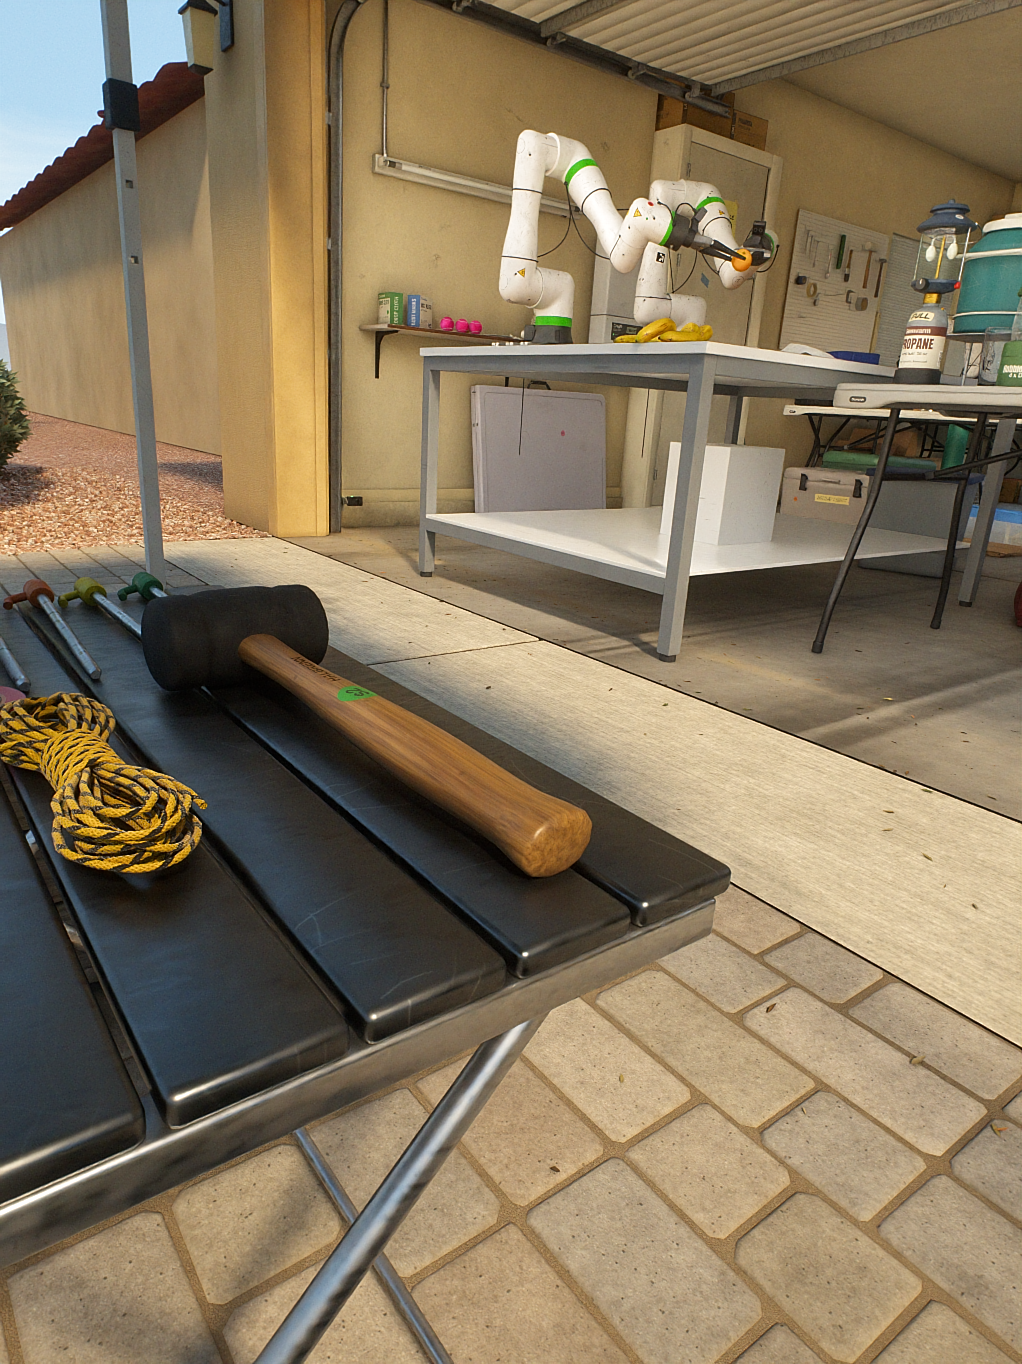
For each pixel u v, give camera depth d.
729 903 1.185
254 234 3.631
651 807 1.458
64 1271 0.643
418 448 4.498
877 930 1.142
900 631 2.838
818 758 1.717
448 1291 0.646
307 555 3.520
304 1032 0.245
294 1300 0.633
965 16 3.571
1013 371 2.016
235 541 3.738
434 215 4.183
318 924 0.295
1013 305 2.261
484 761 0.368
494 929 0.300
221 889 0.312
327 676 0.451
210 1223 0.687
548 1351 0.609
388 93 3.887
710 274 5.068
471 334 4.178
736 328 5.328
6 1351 0.590
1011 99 5.710
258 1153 0.755
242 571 3.135
